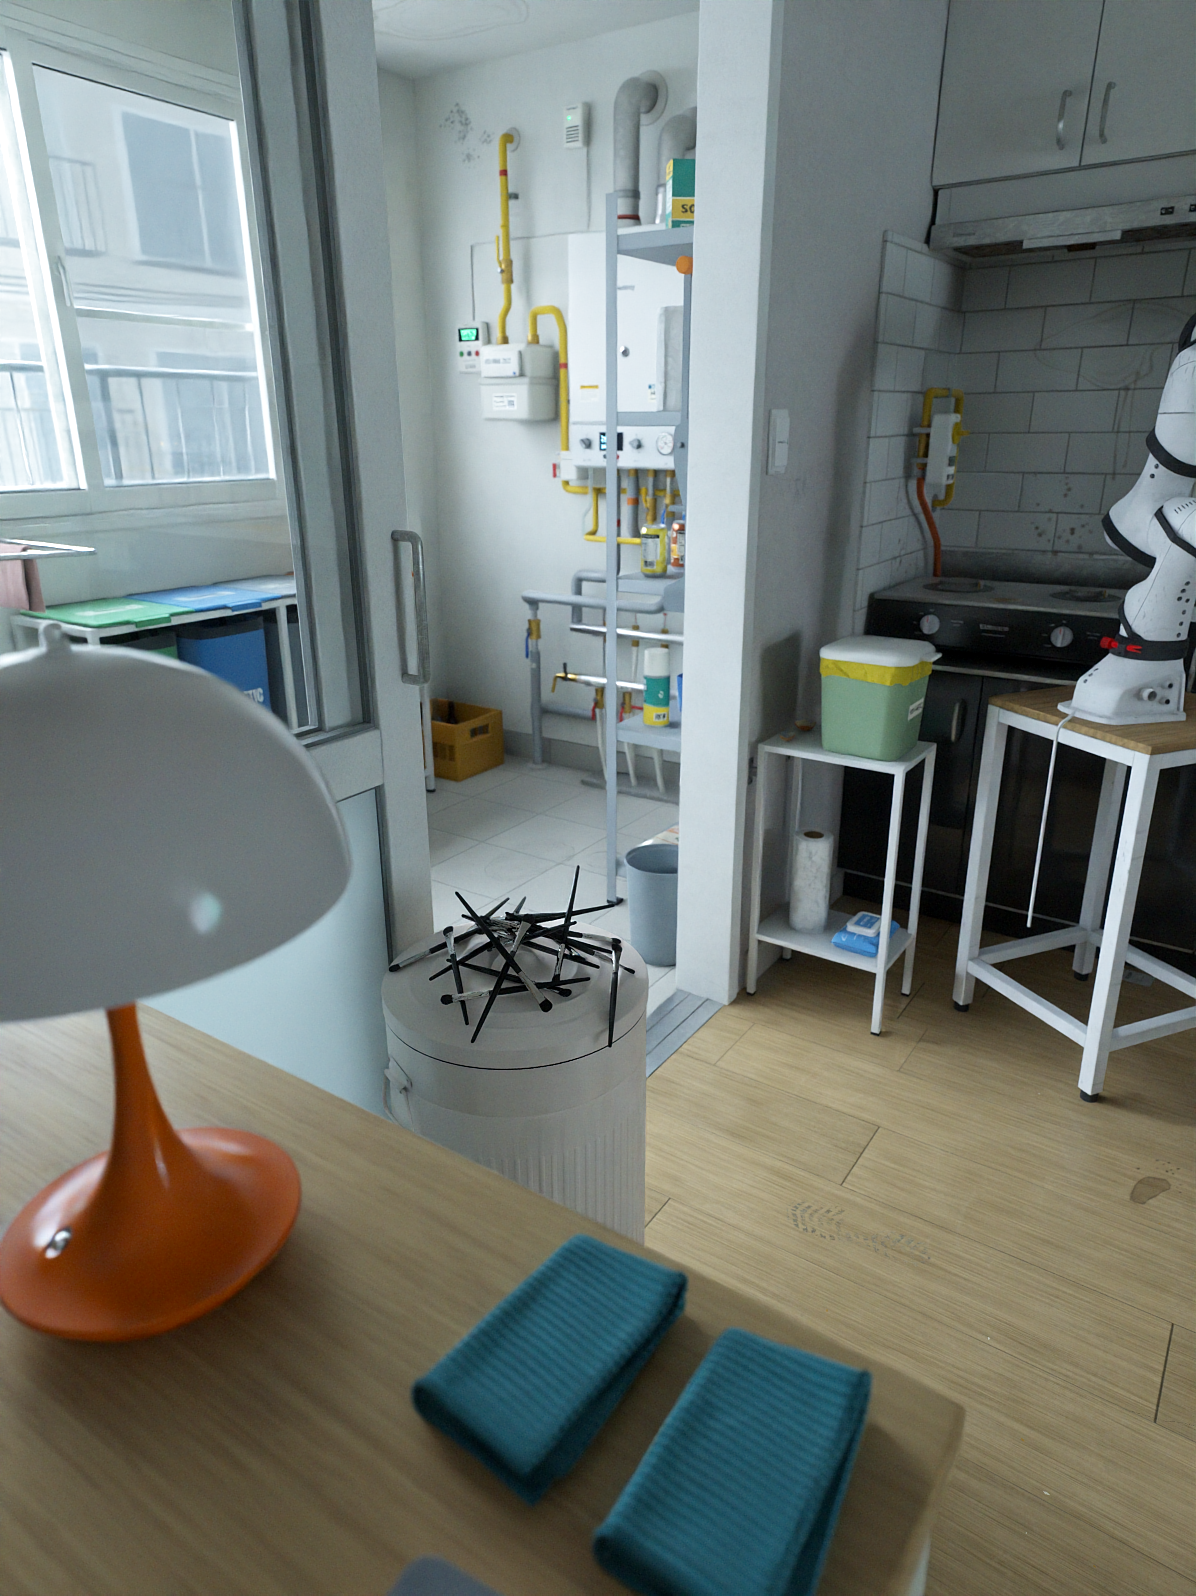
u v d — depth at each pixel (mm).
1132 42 2192
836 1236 1692
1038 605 2408
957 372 2835
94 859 358
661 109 3093
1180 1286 1603
